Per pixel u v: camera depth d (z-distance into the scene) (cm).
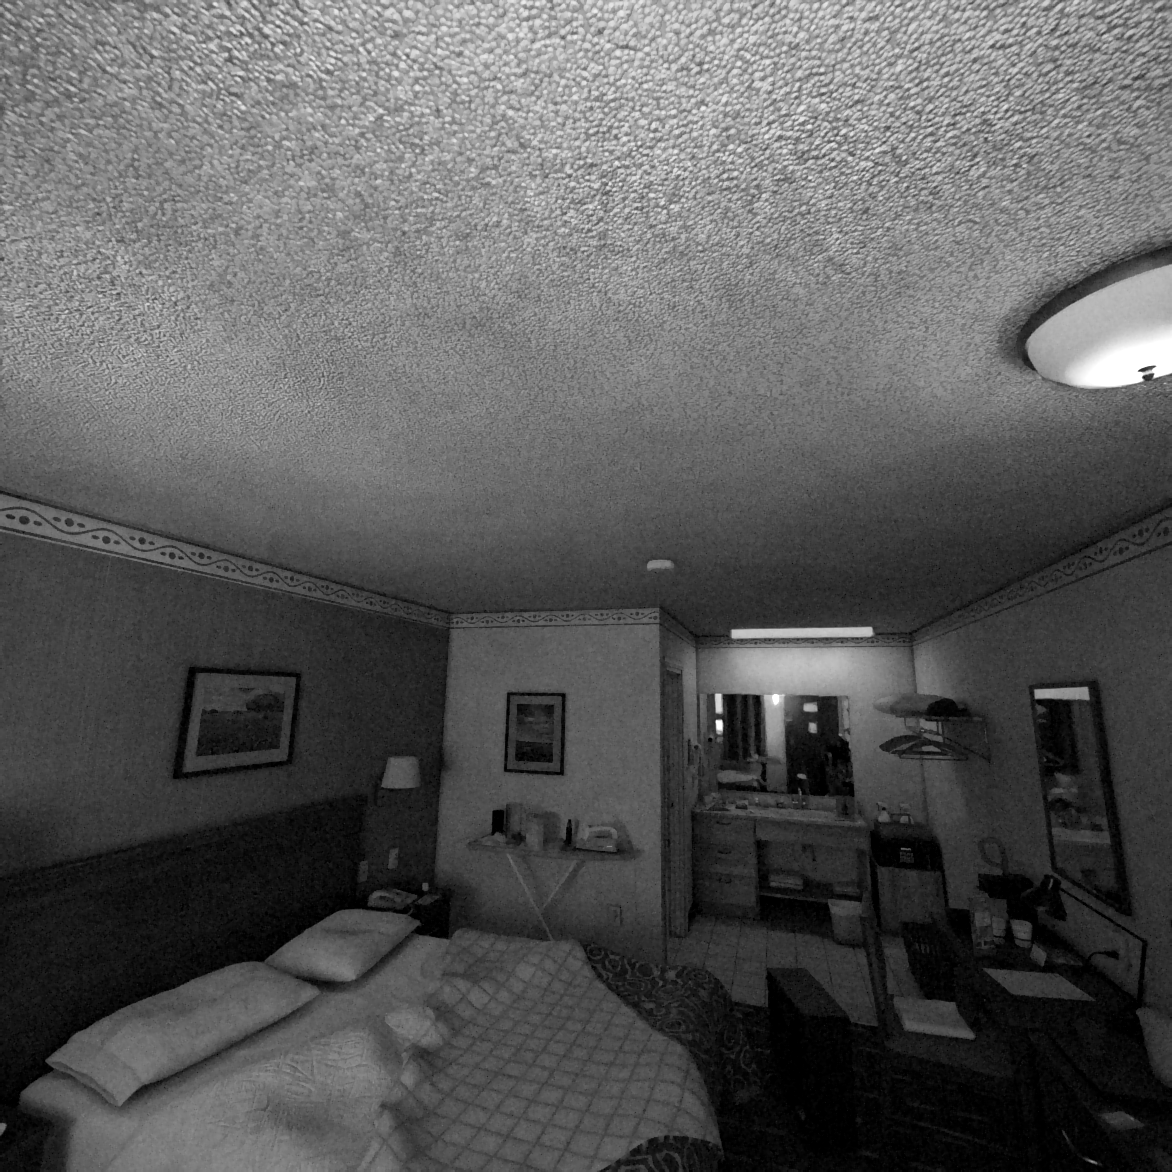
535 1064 194.3
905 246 83.3
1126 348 90.5
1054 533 220.3
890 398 124.9
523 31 57.3
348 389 125.4
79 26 57.5
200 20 56.8
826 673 548.9
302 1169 150.2
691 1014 223.7
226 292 95.6
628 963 266.1
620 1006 231.0
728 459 158.1
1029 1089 196.4
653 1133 160.3
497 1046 203.7
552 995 238.5
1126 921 217.4
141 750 230.9
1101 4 54.2
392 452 157.6
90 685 214.6
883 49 58.2
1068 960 244.2
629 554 264.6
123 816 223.5
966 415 131.7
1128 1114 151.9
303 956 252.9
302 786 308.2
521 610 439.1
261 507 206.8
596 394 125.5
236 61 60.5
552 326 102.8
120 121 67.1
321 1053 189.9
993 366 112.4
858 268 87.7
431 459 161.8
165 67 61.2
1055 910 204.8
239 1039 204.4
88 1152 169.0
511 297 95.5
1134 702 206.7
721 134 67.3
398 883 376.6
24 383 125.4
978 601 357.2
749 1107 263.0
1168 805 191.1
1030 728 292.2
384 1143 149.9
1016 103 63.2
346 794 339.3
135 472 175.7
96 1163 167.3
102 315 102.0
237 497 196.6
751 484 176.1
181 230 82.8
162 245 85.7
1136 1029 190.5
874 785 519.7
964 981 347.6
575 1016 223.9
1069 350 95.0
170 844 234.2
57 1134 173.3
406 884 374.9
